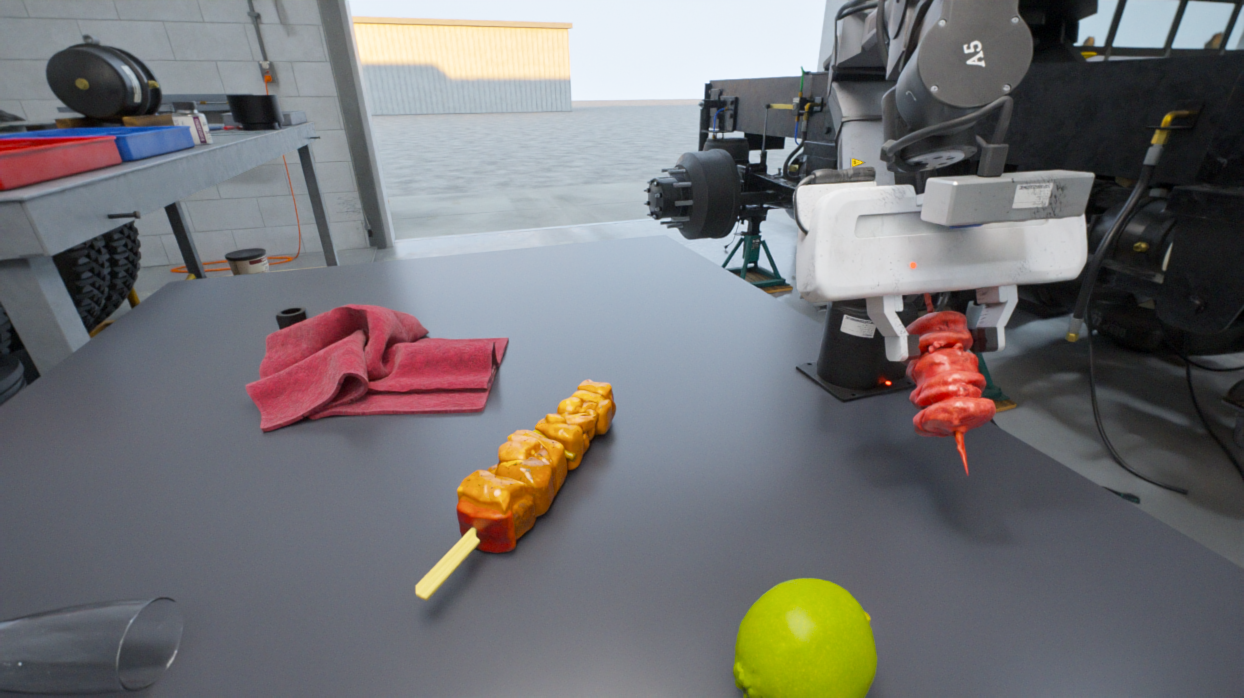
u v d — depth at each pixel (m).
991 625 0.303
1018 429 1.763
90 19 2.982
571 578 0.335
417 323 0.645
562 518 0.382
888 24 0.403
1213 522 1.379
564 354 0.622
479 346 0.557
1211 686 0.271
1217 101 1.168
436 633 0.302
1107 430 1.754
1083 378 2.069
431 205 5.389
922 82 0.304
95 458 0.450
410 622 0.308
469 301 0.783
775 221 4.600
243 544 0.363
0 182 0.723
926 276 0.359
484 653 0.291
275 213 3.647
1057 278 0.372
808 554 0.351
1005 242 0.366
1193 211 1.142
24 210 0.706
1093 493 0.401
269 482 0.420
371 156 3.693
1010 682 0.274
